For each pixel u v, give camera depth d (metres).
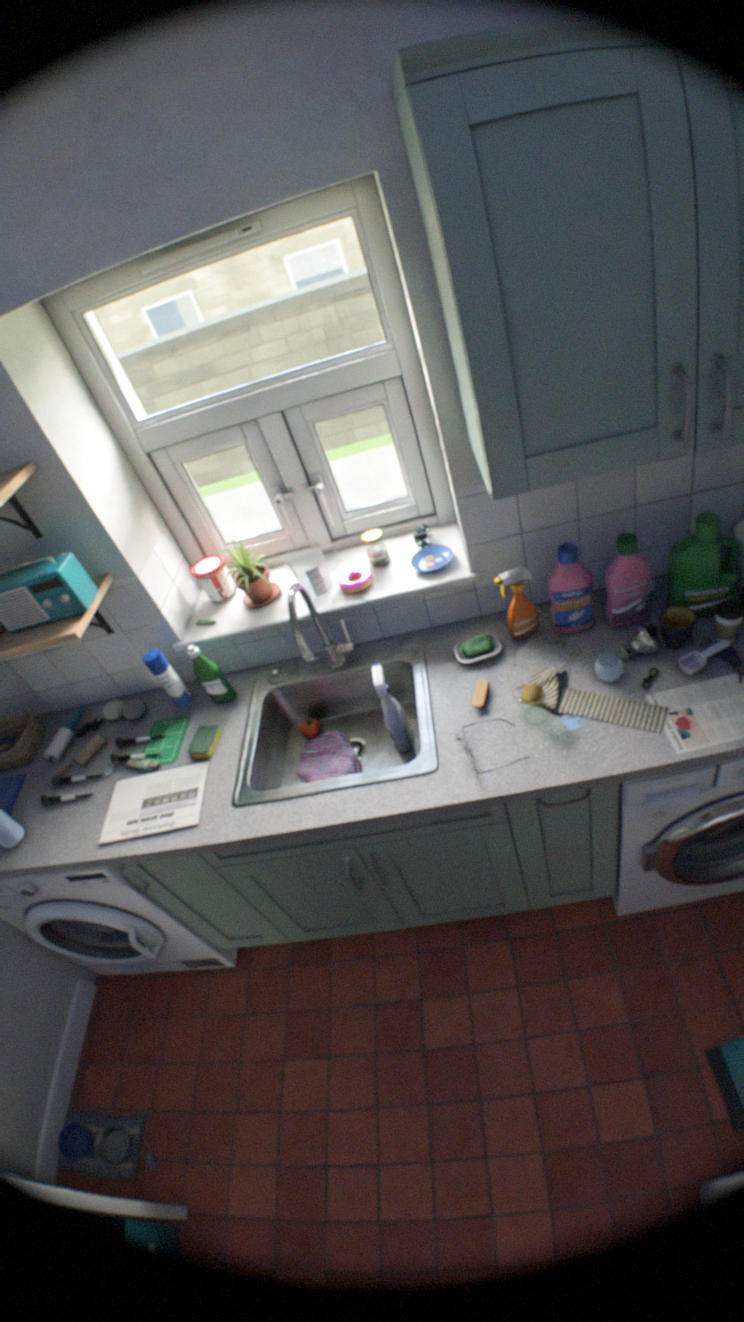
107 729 1.805
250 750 1.565
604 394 0.978
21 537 1.501
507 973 1.782
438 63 0.654
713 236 0.799
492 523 1.514
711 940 1.674
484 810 1.386
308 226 1.310
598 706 1.358
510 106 0.694
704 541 1.336
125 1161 1.589
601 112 0.700
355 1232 1.336
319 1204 1.413
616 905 1.784
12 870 1.476
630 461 1.054
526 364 0.944
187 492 1.774
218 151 0.964
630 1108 1.410
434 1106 1.551
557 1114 1.452
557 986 1.711
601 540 1.556
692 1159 1.261
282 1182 1.478
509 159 0.746
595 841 1.491
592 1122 1.412
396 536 1.872
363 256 1.364
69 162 0.953
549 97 0.684
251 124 0.937
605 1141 1.367
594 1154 1.350
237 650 1.793
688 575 1.387
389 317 1.443
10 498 1.418
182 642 1.755
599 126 0.712
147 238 1.058
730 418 0.996
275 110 0.924
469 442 1.365
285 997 1.907
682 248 0.813
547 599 1.687
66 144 0.931
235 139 0.953
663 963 1.669
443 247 0.835
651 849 1.458
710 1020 1.511
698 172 0.739
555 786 1.243
